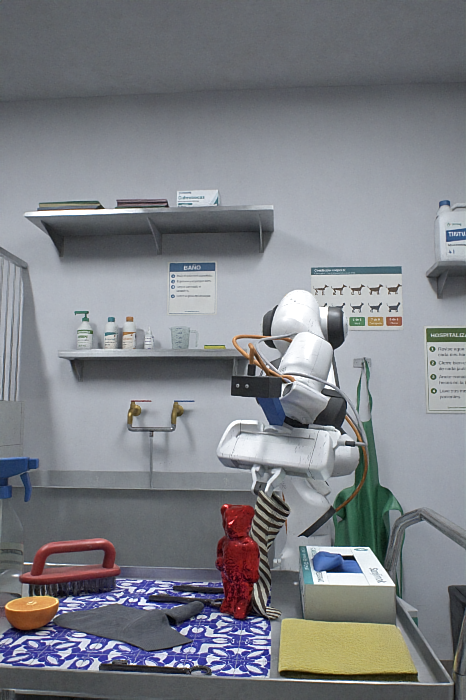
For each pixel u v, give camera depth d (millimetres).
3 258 2621
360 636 710
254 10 2290
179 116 2869
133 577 1048
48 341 2797
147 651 712
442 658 2495
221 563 862
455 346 2635
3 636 761
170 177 2838
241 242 2773
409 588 2539
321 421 1089
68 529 2056
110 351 2612
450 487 2572
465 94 2763
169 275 2781
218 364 2717
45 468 2730
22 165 2910
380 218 2731
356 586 779
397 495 2587
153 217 2573
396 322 2669
